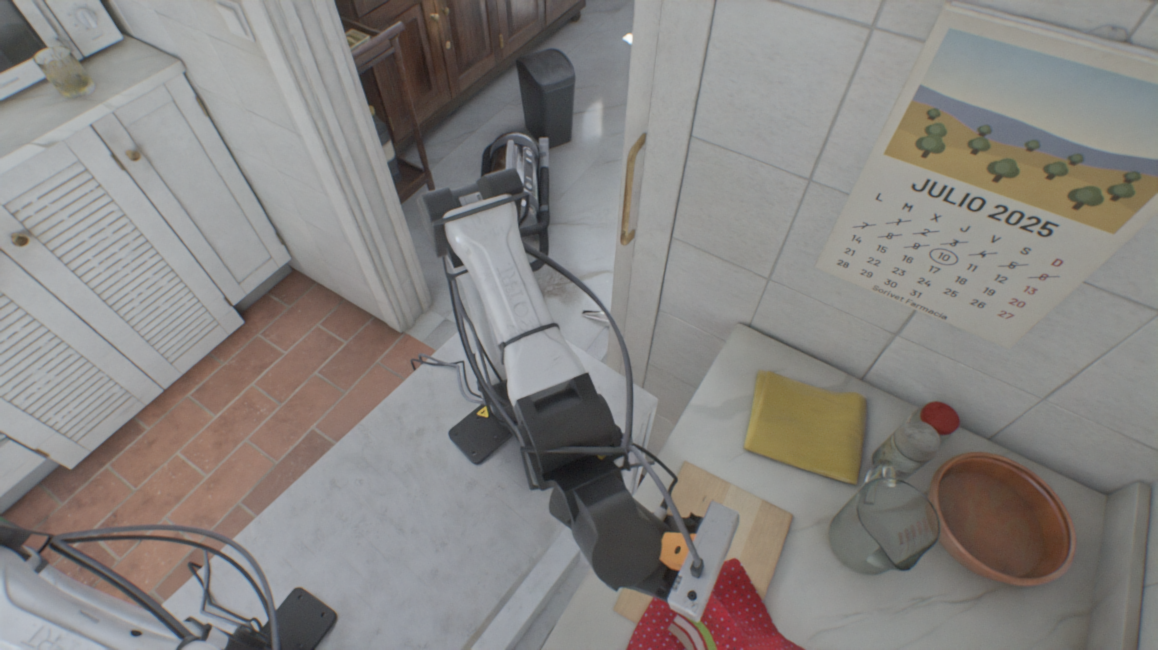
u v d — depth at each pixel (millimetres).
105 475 1825
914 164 676
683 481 865
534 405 496
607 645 746
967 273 735
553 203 2512
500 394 764
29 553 472
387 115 2428
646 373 1366
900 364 913
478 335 725
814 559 804
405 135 2586
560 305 2196
